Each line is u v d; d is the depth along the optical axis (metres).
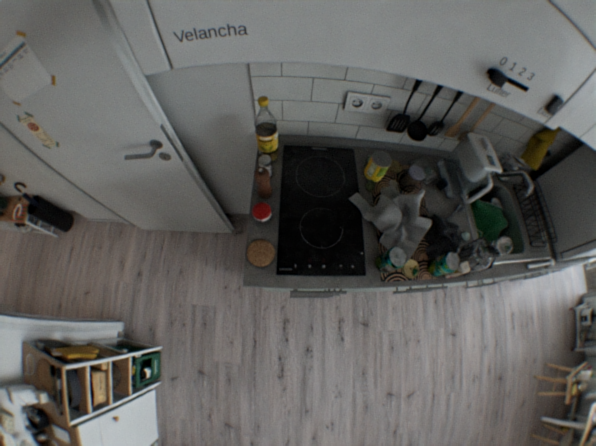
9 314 0.477
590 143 0.301
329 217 0.780
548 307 1.513
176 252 1.613
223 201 1.495
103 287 1.456
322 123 0.823
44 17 0.179
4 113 0.357
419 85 0.582
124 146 0.703
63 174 0.821
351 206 0.798
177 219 1.429
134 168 0.846
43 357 0.498
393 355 1.405
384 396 1.289
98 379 0.701
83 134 0.600
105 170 0.837
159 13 0.108
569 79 0.108
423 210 0.814
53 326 0.729
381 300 1.554
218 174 1.180
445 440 1.109
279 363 1.368
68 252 1.528
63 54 0.301
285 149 0.880
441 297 1.568
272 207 0.790
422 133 0.772
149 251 1.600
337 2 0.114
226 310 1.483
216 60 0.158
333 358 1.394
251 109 0.766
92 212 1.476
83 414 0.558
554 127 0.174
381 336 1.457
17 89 0.310
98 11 0.248
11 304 1.185
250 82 0.653
